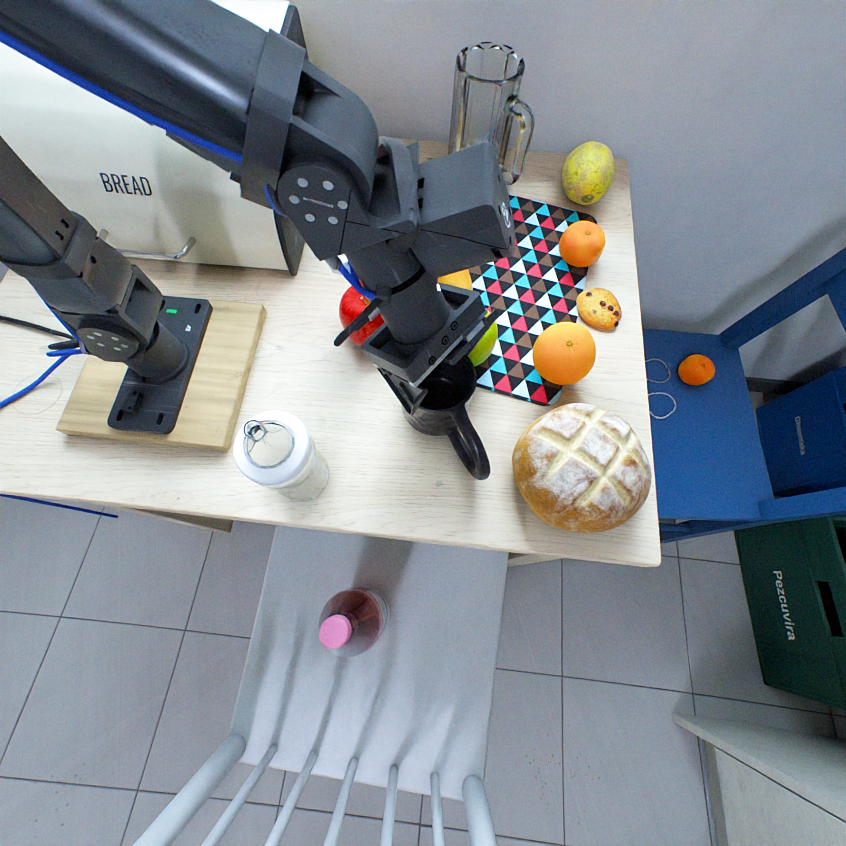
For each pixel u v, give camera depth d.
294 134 0.215
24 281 0.591
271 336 0.565
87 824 0.967
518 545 0.474
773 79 0.591
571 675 1.077
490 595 0.720
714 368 0.832
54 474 0.496
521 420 0.527
